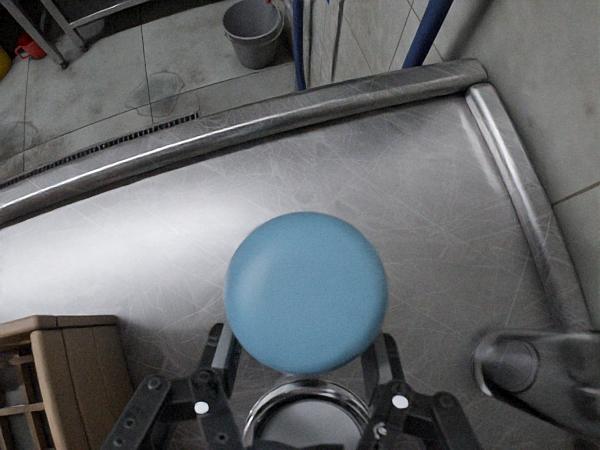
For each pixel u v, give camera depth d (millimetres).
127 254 275
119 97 1273
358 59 647
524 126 286
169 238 278
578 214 250
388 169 293
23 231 279
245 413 248
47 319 177
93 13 1169
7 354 253
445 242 279
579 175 238
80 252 275
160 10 1382
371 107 294
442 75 291
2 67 1279
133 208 284
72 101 1274
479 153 297
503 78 292
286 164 293
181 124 279
